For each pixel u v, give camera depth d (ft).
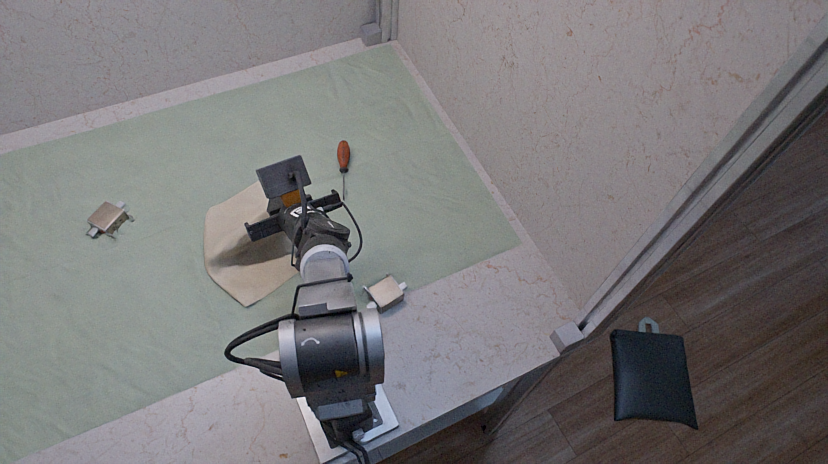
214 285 3.259
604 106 2.488
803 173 7.534
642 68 2.208
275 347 3.103
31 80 3.512
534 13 2.709
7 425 2.820
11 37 3.255
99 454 2.779
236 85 4.079
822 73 1.479
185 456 2.797
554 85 2.767
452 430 5.555
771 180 7.439
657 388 5.777
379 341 1.645
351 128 3.938
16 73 3.435
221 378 3.002
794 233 7.027
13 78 3.452
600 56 2.399
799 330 6.352
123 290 3.219
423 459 5.401
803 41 1.495
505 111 3.291
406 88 4.167
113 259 3.313
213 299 3.205
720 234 6.950
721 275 6.653
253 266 3.338
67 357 3.007
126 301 3.186
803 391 5.992
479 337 3.210
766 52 1.732
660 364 5.899
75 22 3.345
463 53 3.508
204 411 2.911
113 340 3.068
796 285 6.647
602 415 5.724
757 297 6.533
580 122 2.684
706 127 2.032
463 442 5.504
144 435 2.835
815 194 7.363
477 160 3.866
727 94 1.906
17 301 3.148
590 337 3.145
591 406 5.764
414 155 3.850
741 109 1.878
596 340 6.135
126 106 3.913
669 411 5.693
